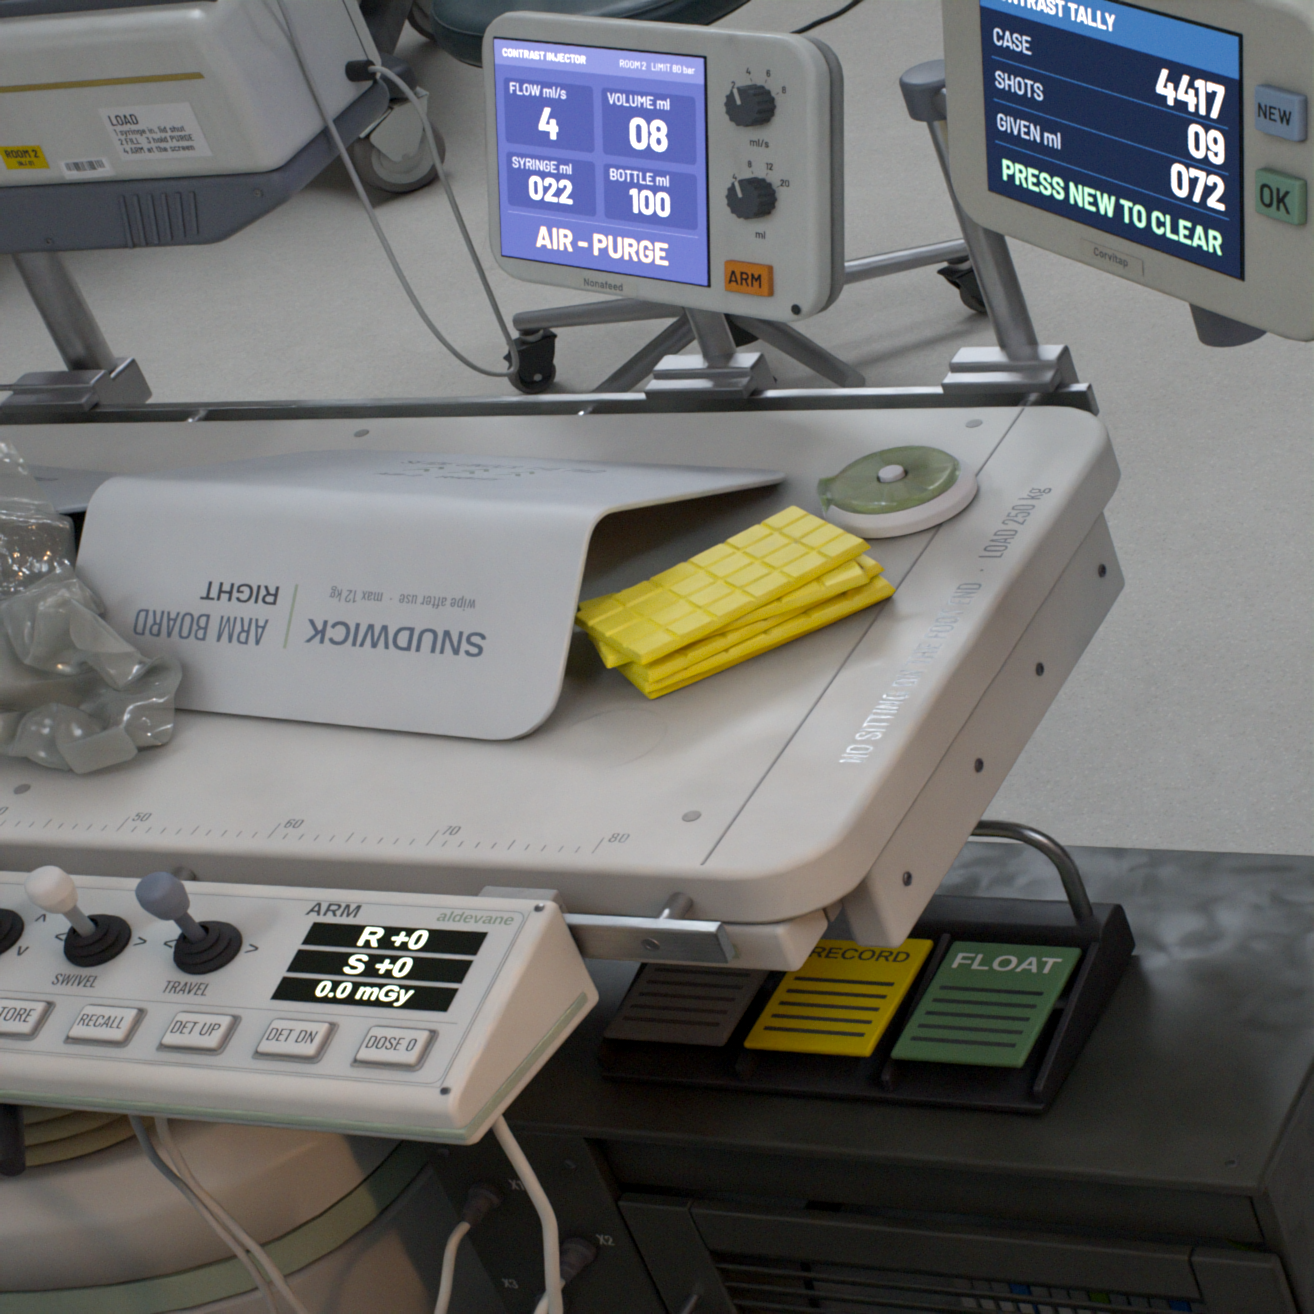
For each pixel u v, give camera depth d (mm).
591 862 1918
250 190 2367
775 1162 2234
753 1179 2254
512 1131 2293
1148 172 1756
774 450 2262
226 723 2143
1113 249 1804
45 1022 1934
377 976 1874
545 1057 1867
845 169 4434
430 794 2017
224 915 1949
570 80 2323
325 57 2386
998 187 1870
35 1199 2381
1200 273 1749
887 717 1964
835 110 2209
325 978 1887
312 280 4559
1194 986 2223
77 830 2081
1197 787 3127
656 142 2286
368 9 4777
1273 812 3068
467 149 4801
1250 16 1652
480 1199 2334
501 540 2066
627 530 2222
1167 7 1702
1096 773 3184
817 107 2194
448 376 4217
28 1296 2428
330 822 2018
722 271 2277
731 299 2278
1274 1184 2089
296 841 2010
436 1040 1826
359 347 4349
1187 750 3179
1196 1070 2154
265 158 2343
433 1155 2342
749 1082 2237
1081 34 1765
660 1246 2313
